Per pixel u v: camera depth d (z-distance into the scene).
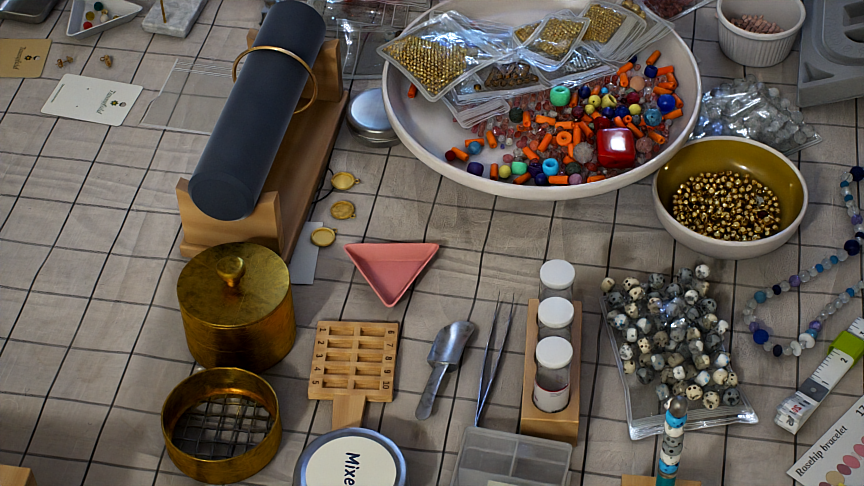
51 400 1.014
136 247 1.110
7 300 1.076
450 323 1.055
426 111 1.134
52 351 1.043
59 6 1.308
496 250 1.102
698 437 0.985
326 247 1.107
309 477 0.932
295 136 1.170
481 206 1.134
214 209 1.047
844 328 1.047
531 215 1.126
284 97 1.091
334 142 1.179
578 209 1.130
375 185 1.151
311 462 0.940
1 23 1.294
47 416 1.005
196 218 1.071
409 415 1.001
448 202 1.137
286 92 1.095
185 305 0.997
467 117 1.129
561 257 1.097
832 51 1.210
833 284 1.075
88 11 1.300
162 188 1.152
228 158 1.033
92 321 1.061
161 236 1.117
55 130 1.199
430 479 0.966
